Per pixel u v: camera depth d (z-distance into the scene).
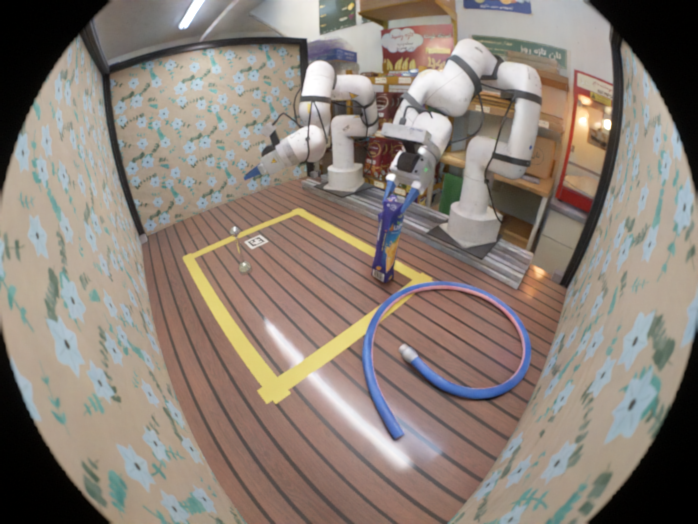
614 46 0.170
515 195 1.526
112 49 1.698
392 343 0.471
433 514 0.217
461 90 0.414
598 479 0.052
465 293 0.573
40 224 0.110
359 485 0.265
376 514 0.227
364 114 0.740
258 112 0.964
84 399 0.101
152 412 0.220
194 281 0.623
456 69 0.400
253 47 0.783
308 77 0.582
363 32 1.697
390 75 1.288
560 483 0.088
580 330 0.277
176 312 0.528
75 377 0.104
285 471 0.279
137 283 0.497
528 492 0.118
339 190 0.981
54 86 0.097
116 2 0.629
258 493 0.246
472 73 0.393
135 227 0.776
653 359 0.068
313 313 0.537
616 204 0.289
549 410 0.220
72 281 0.163
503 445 0.285
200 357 0.434
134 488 0.085
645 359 0.079
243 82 0.847
